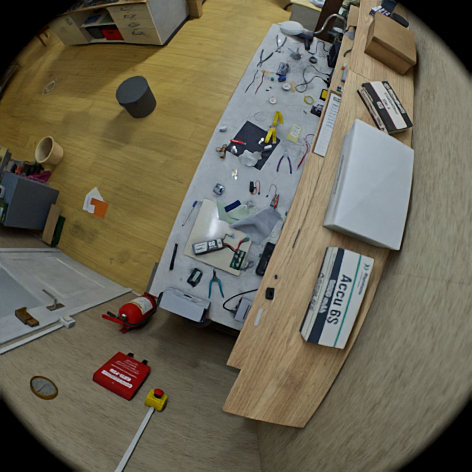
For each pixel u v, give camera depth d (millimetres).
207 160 1360
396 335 430
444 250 372
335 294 495
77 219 2207
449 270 341
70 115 2249
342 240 574
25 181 1634
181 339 1625
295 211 877
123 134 2233
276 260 872
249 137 1362
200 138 2228
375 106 542
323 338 492
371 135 489
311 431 527
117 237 2199
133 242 2197
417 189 529
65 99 2259
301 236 574
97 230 2202
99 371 823
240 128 1366
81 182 2219
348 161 491
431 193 462
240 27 2280
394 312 473
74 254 2194
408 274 474
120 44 2283
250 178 1355
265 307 866
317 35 1407
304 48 1388
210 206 1342
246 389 562
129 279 2186
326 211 572
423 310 378
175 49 2270
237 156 1359
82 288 1664
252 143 1360
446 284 337
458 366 225
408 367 345
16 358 599
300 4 1523
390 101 536
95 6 1421
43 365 682
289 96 1373
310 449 472
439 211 418
